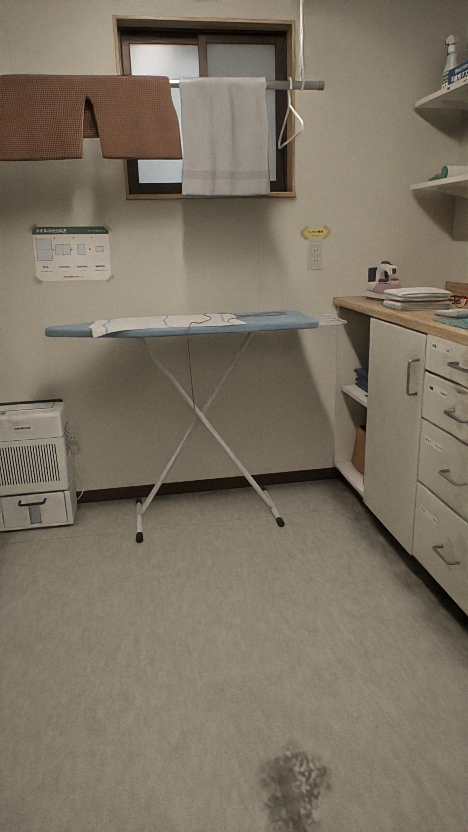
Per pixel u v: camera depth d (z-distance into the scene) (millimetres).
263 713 1442
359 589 1938
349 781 1254
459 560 1656
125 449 2601
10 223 2258
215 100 1998
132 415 2562
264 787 1246
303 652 1651
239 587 1968
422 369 1788
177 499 2649
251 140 2050
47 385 2461
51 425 2281
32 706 1483
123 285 2398
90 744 1365
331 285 2551
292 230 2454
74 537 2333
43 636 1748
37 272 2323
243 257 2450
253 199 2390
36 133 1934
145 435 2599
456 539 1664
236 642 1700
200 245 2406
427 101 2259
